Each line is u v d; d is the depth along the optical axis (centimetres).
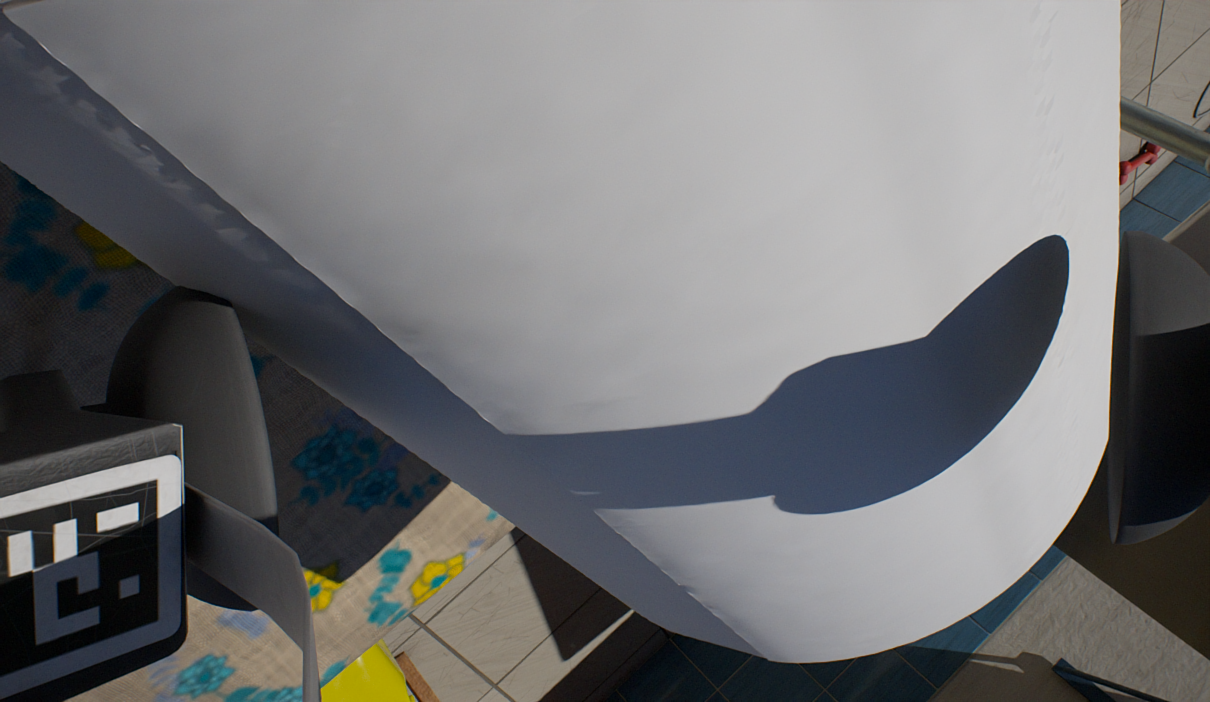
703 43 8.2
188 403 11.0
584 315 10.6
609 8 7.7
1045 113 11.9
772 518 15.7
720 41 8.3
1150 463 11.9
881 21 9.1
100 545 9.0
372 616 32.4
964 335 13.7
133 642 9.5
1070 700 198.9
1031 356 15.6
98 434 8.9
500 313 10.5
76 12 7.2
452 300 10.3
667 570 17.9
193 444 10.9
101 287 21.4
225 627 29.0
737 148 9.2
